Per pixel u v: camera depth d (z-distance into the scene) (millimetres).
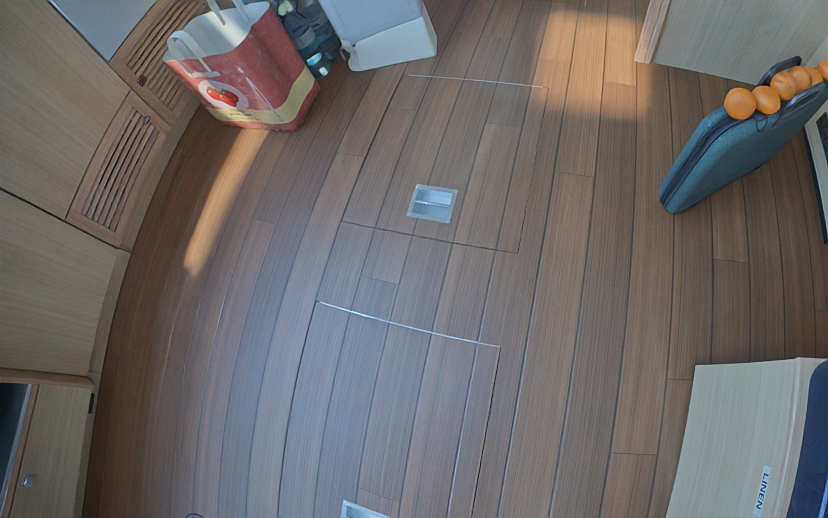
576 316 725
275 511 491
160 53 724
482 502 556
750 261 774
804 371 338
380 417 622
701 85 1008
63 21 344
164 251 745
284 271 747
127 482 410
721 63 982
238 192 837
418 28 941
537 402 649
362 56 977
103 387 520
